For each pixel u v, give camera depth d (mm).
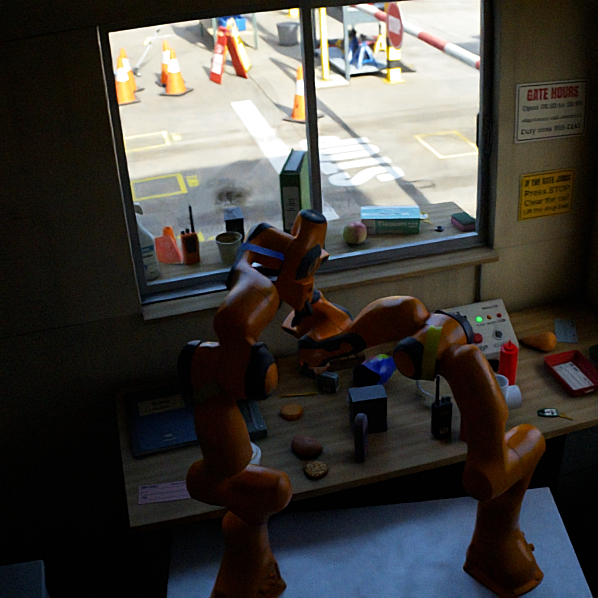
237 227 2916
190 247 2765
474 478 1808
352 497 3148
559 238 2811
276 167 6444
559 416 2363
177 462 2302
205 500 1861
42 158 2218
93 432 2700
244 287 1749
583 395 2444
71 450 2713
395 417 2423
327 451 2309
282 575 2054
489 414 1825
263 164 6527
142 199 6053
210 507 2135
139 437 2381
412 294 2760
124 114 8121
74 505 2830
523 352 2671
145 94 8752
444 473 3217
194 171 6496
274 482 1821
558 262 2858
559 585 1945
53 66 2103
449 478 3239
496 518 1916
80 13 2053
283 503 1828
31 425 2625
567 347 2678
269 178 6248
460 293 2810
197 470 1849
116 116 2310
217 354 1683
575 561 2009
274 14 12612
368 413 2327
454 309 2699
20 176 2225
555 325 2798
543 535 2102
